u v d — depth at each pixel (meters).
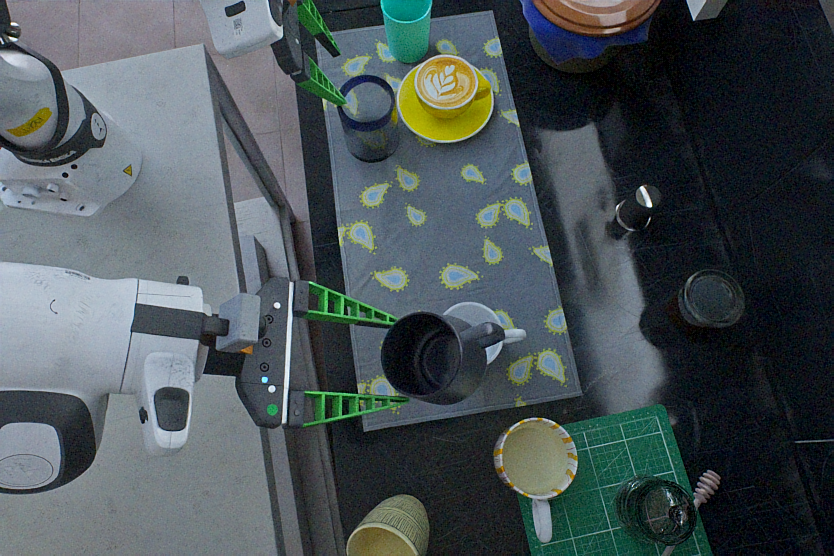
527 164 0.896
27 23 1.926
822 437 0.716
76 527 0.792
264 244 1.533
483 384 0.798
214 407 0.838
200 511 0.797
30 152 0.781
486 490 0.759
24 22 1.927
